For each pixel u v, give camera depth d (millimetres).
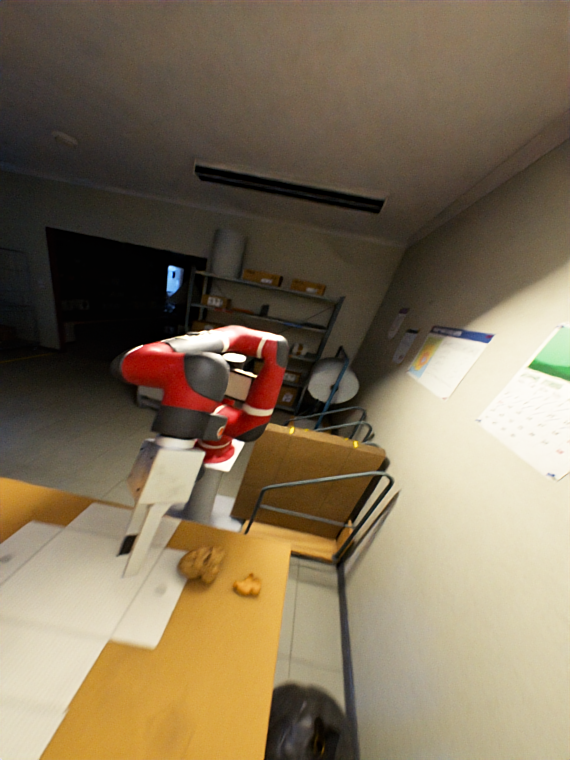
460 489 766
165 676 416
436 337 1249
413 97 888
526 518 558
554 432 563
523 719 445
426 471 953
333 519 1406
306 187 1635
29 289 3108
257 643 478
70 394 2550
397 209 1793
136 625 467
